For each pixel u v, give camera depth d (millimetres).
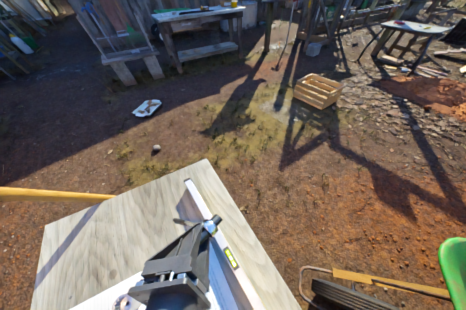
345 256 1044
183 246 252
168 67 3143
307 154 1608
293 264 1026
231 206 537
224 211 527
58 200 409
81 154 1708
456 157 1525
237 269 385
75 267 440
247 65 3078
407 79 2453
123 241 479
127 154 1680
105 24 3794
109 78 2903
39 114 2223
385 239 1101
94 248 469
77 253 462
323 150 1634
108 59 2372
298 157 1588
